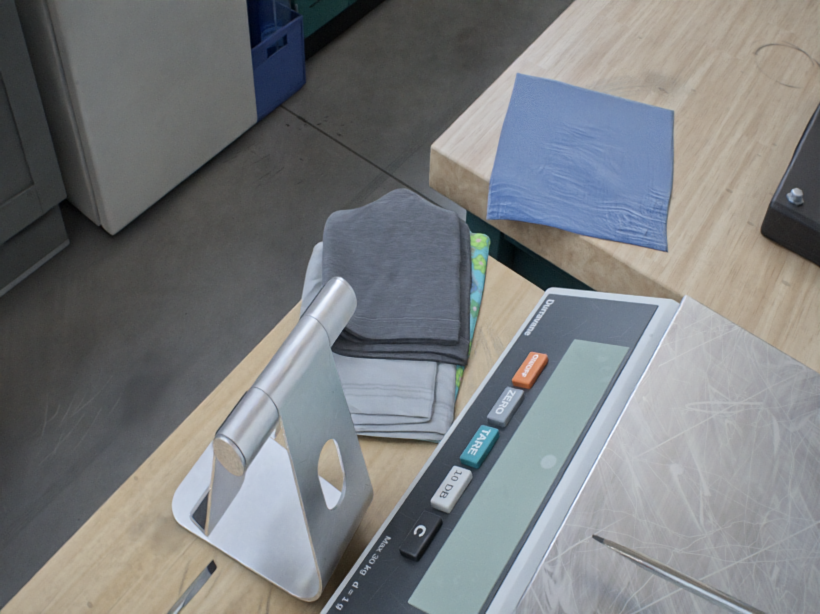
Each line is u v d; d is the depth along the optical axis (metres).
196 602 0.490
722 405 0.460
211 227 2.076
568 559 0.397
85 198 1.978
